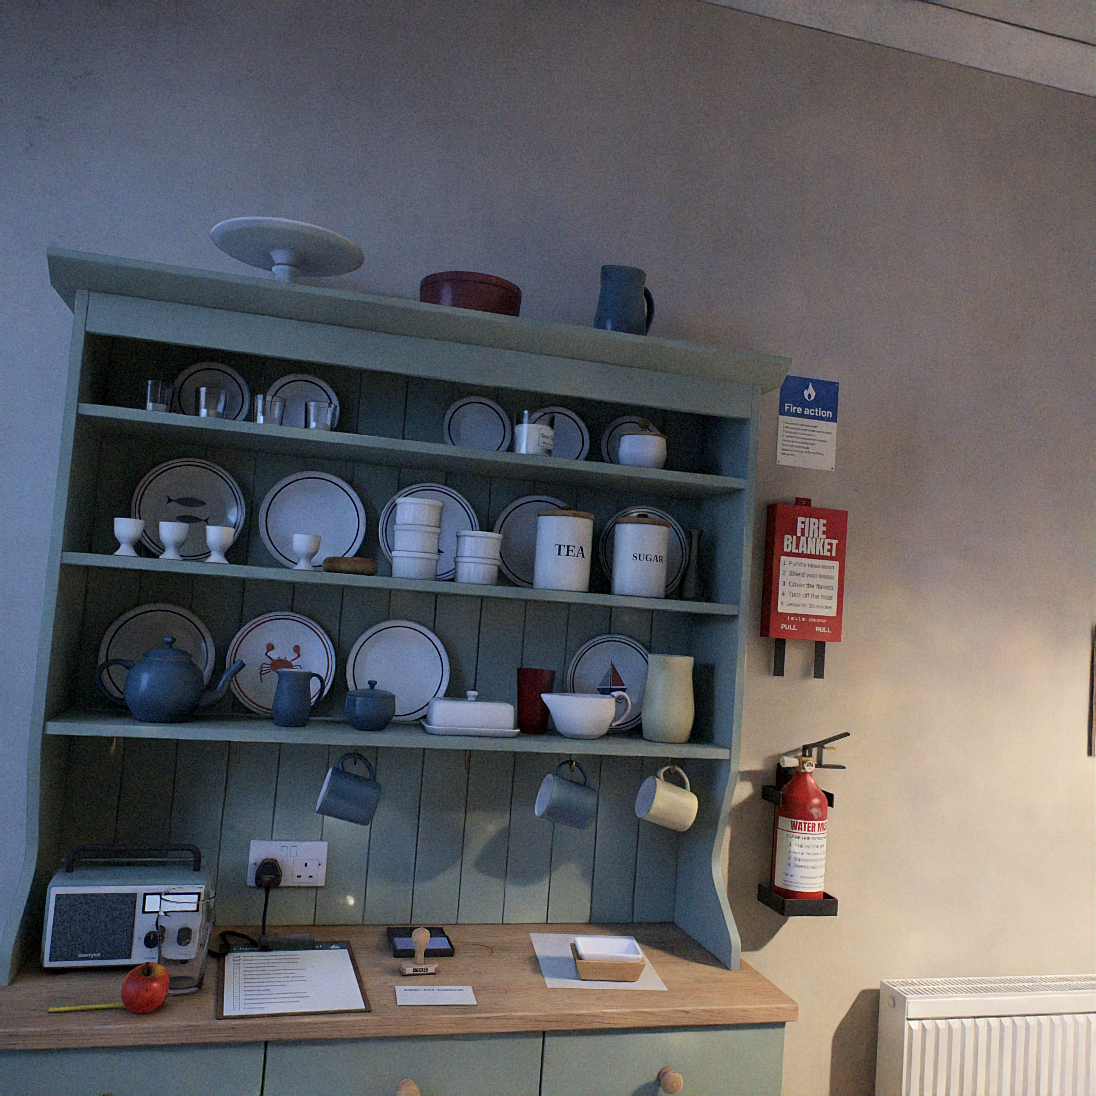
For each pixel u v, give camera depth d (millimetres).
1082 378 2466
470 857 1981
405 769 1956
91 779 1810
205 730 1656
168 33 1943
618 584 1921
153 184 1922
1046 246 2457
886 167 2349
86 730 1609
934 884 2289
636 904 2065
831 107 2319
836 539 2217
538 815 1833
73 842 1797
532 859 2013
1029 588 2395
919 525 2325
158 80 1934
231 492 1882
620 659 2075
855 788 2249
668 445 2133
